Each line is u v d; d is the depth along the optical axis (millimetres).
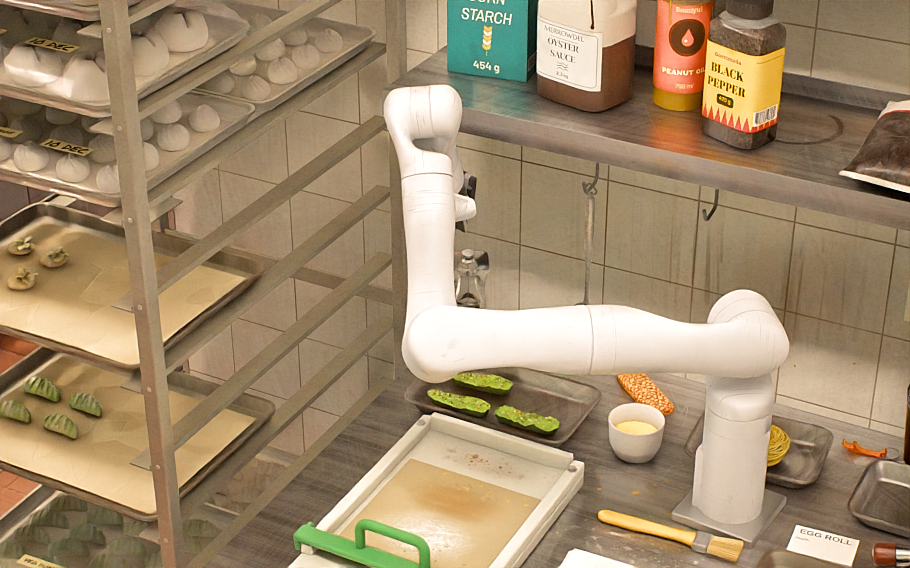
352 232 2889
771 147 2210
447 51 2428
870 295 2457
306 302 3015
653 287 2636
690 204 2537
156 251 2537
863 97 2317
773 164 2165
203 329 2340
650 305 2654
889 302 2447
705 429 2290
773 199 2158
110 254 2521
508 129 2309
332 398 3091
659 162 2215
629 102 2342
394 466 2424
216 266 2492
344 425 2791
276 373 3133
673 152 2198
